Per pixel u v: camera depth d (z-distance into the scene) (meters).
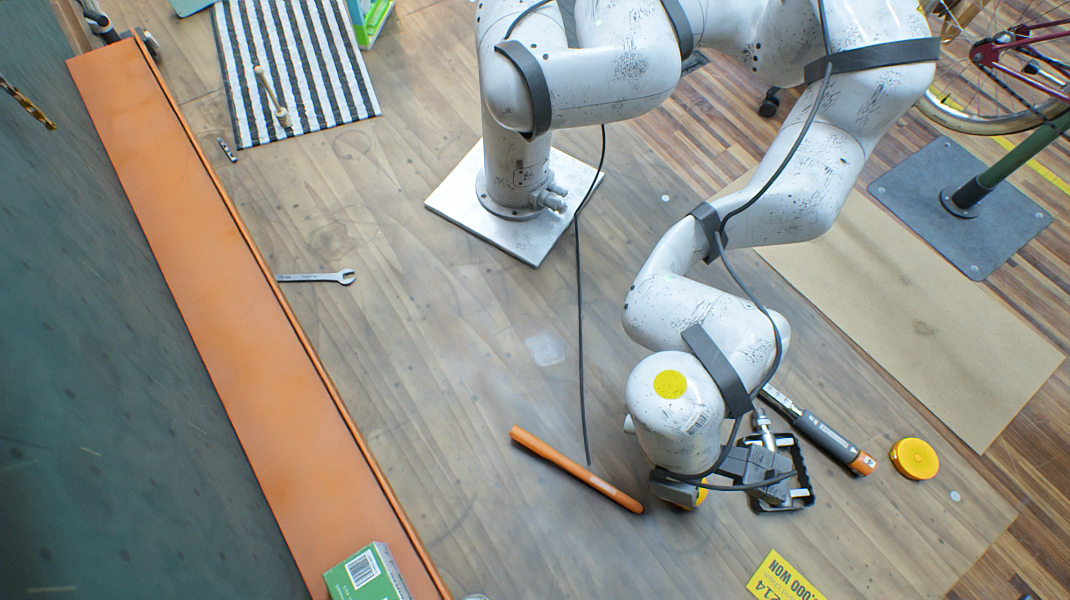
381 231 0.786
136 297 0.472
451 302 0.739
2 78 0.409
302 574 0.459
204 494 0.378
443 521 0.615
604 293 0.753
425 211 0.805
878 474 0.655
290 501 0.484
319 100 0.890
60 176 0.467
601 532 0.615
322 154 0.846
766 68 0.573
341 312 0.727
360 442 0.498
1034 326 1.768
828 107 0.473
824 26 0.441
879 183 2.009
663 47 0.499
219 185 0.622
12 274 0.310
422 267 0.762
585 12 0.546
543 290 0.752
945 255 1.875
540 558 0.601
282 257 0.761
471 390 0.685
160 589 0.272
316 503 0.484
